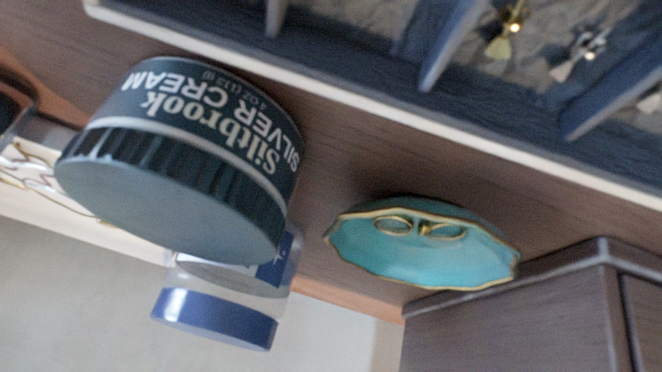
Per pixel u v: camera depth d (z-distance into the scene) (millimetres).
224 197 107
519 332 189
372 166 155
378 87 90
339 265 279
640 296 153
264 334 196
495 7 80
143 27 88
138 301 362
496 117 94
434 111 91
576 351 155
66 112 177
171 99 112
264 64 90
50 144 178
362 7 87
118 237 339
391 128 132
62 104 172
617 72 83
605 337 145
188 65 119
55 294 346
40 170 244
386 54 96
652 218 141
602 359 143
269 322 200
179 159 104
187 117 110
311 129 144
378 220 187
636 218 143
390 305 344
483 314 222
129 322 353
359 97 91
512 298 203
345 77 89
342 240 192
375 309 372
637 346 142
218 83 118
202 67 120
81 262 363
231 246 139
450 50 80
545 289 182
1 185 294
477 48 89
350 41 95
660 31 75
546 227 164
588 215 149
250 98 122
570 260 168
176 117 109
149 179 103
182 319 180
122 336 346
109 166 102
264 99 126
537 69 90
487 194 153
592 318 153
